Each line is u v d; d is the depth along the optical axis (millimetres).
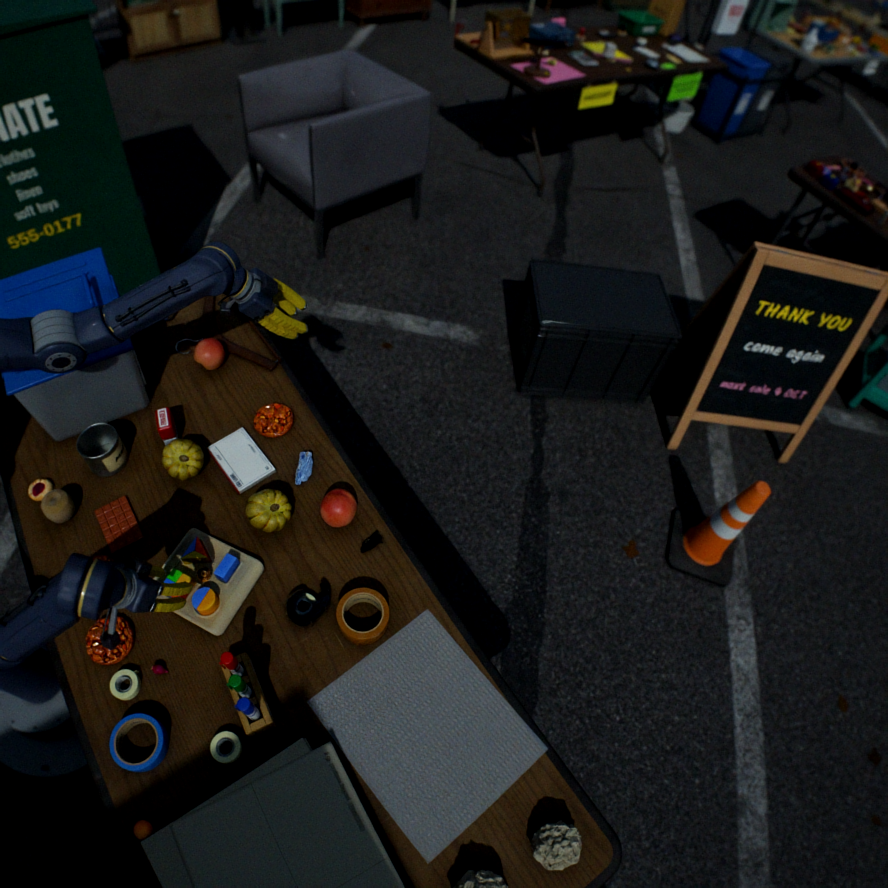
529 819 969
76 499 1219
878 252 3736
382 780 983
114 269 2182
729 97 4081
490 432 2388
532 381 2469
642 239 3349
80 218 1946
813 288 1917
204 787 936
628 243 3304
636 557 2130
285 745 997
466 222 3226
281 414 1391
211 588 1134
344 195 2696
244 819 889
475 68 4605
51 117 1638
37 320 998
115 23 4702
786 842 1587
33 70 1504
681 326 2926
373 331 2645
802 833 1604
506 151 3776
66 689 992
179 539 1200
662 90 4875
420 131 2730
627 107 4510
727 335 2058
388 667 1103
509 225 3258
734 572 2135
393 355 2573
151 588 892
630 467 2367
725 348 2102
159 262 2774
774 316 2001
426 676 1101
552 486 2271
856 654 1980
